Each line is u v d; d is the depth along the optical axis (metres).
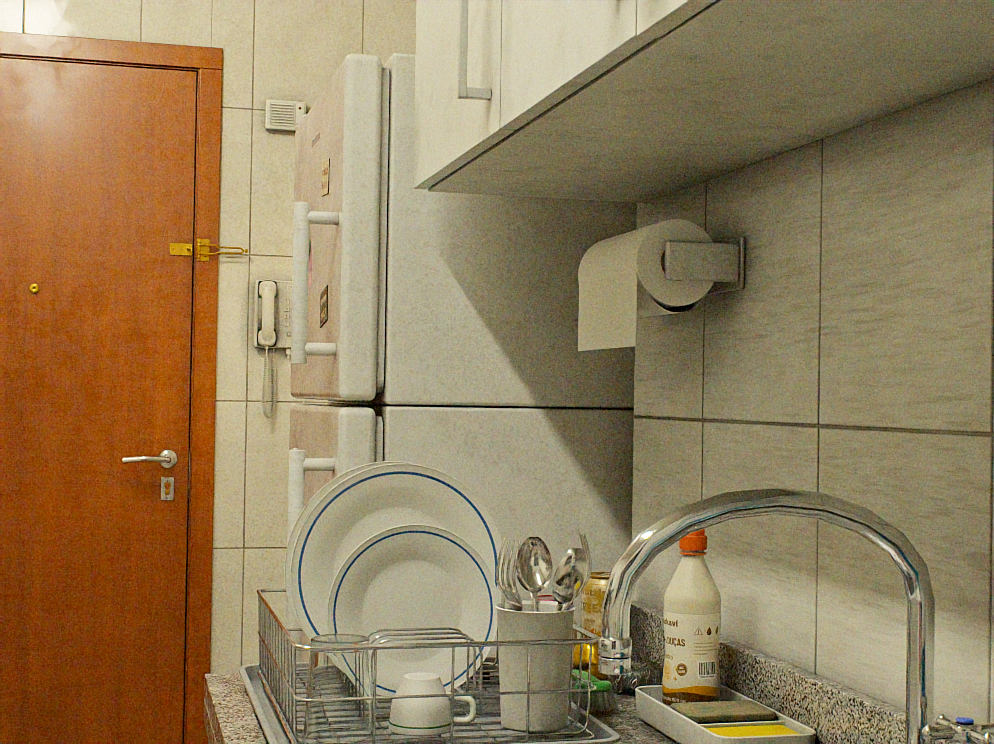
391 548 1.574
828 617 1.442
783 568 1.542
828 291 1.456
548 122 1.410
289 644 1.406
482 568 1.594
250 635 3.987
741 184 1.668
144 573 3.919
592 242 2.042
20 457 3.843
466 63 1.489
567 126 1.429
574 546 2.029
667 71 1.182
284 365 4.021
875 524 1.107
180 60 3.950
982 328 1.195
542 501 2.019
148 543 3.923
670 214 1.883
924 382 1.279
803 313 1.509
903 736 1.260
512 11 1.422
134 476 3.916
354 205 1.958
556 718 1.441
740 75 1.192
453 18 1.679
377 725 1.539
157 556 3.929
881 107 1.312
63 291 3.877
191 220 3.964
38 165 3.865
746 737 1.380
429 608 1.588
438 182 1.837
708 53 1.119
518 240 2.015
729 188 1.701
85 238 3.893
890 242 1.340
